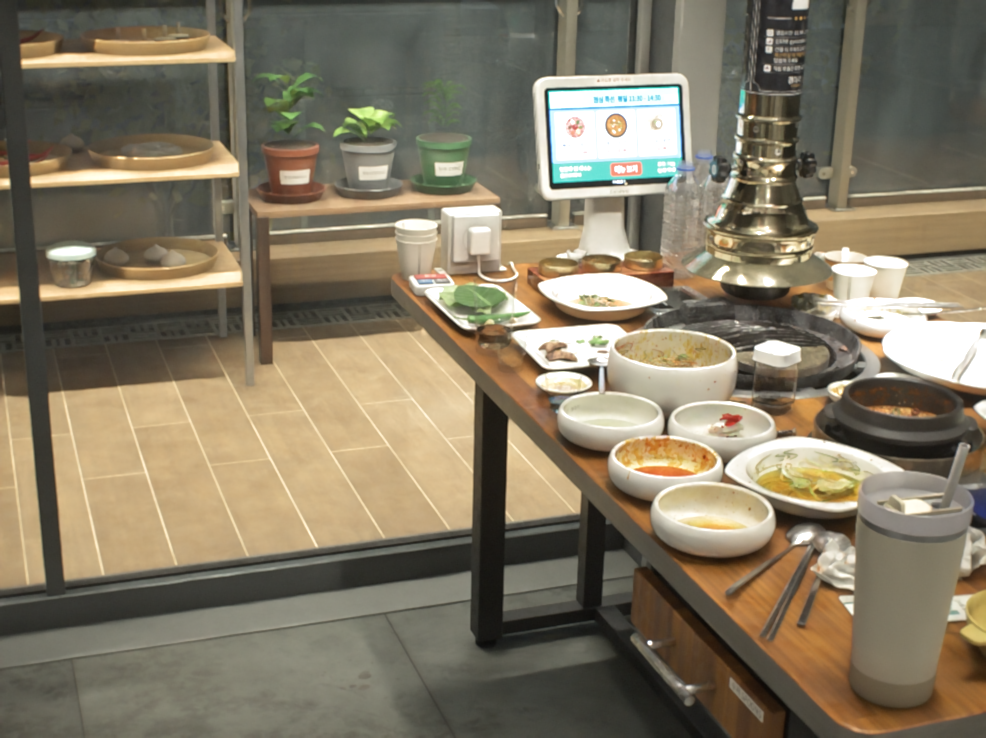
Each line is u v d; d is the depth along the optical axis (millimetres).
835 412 1890
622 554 3199
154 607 2906
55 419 3866
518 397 2057
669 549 1627
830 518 1687
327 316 4732
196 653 2783
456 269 2616
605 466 1838
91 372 4205
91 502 3395
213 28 4207
